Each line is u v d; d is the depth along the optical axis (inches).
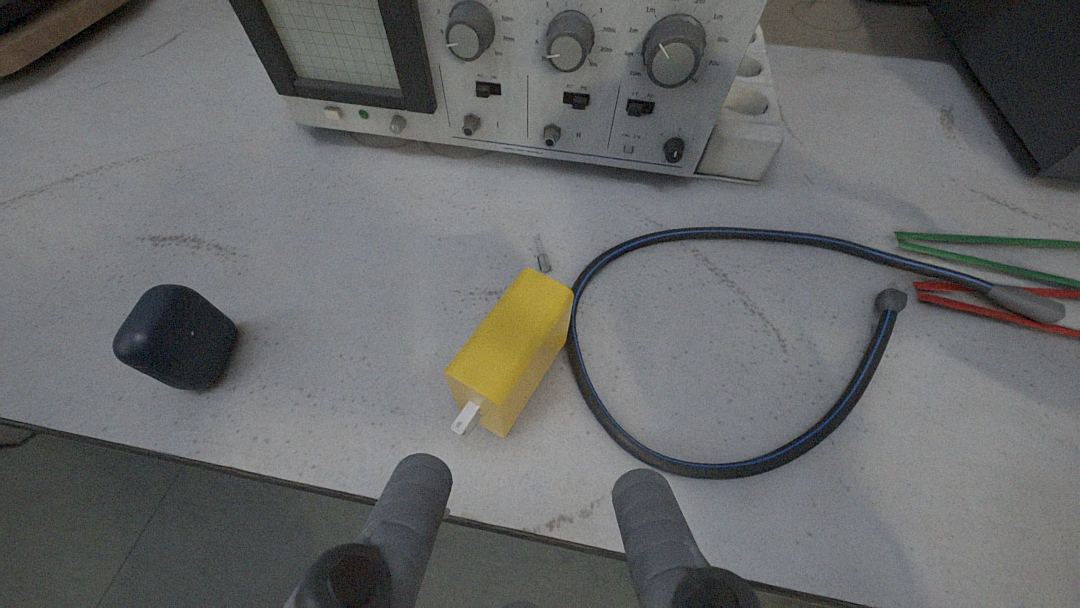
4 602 32.57
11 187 12.75
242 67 16.51
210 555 34.42
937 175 13.59
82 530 35.26
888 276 11.35
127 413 9.08
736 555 7.79
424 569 3.30
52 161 13.41
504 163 13.64
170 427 8.93
